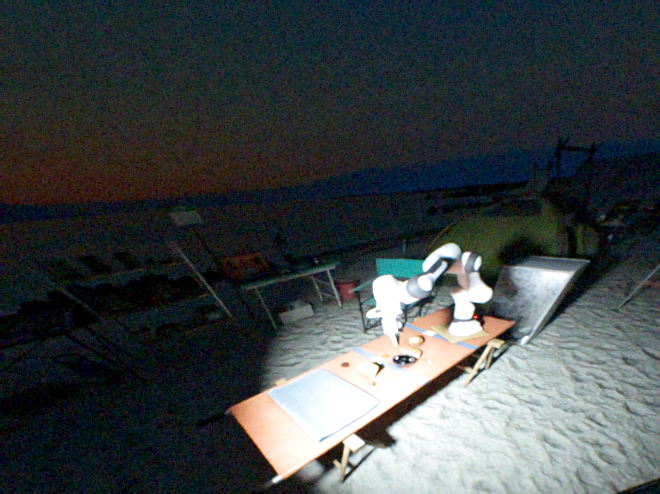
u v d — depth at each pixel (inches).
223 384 78.39
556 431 55.73
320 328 107.54
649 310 101.75
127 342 108.30
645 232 235.60
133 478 52.73
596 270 149.61
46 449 60.91
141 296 78.67
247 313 127.76
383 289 31.33
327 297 140.31
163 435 62.26
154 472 53.62
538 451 51.90
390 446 55.20
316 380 47.56
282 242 98.52
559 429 56.13
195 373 84.61
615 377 69.36
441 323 65.73
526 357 79.99
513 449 52.66
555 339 87.89
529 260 72.01
